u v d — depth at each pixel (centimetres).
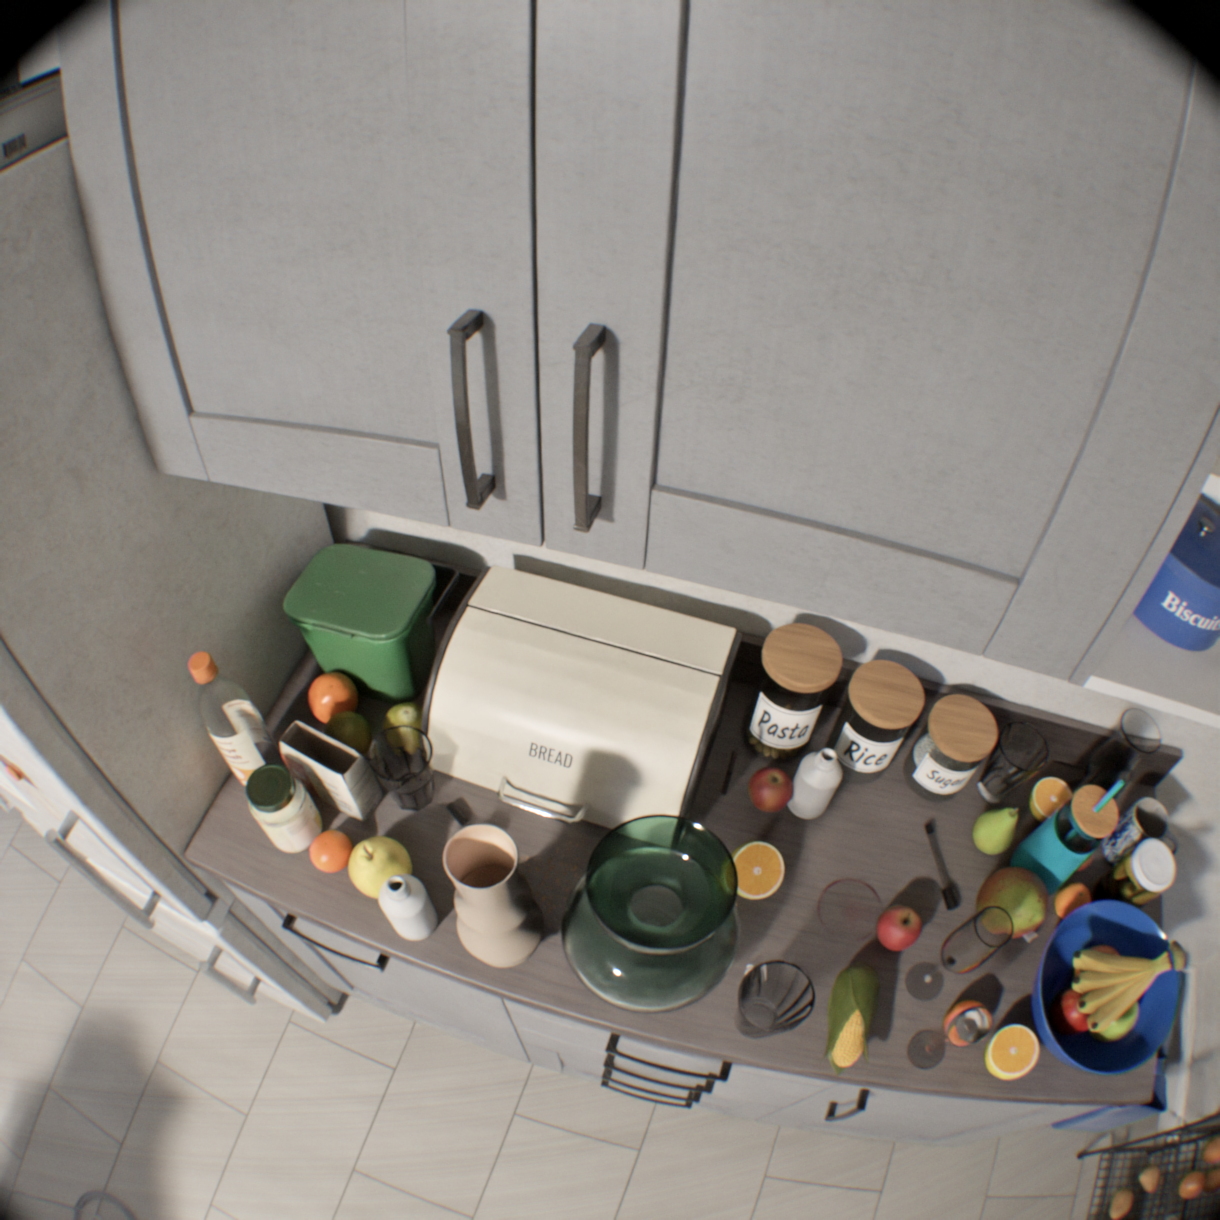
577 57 36.3
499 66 37.7
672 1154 148.9
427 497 69.9
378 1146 146.2
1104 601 54.3
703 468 60.0
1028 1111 97.1
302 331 60.0
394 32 37.1
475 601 108.5
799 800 105.5
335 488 72.6
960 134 33.8
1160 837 94.2
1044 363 43.3
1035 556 54.0
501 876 89.3
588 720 100.6
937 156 35.6
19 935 166.7
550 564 119.5
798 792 104.8
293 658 122.2
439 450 65.4
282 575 113.2
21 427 56.1
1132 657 62.0
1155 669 61.1
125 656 81.6
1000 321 42.5
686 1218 137.7
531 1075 161.5
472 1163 145.6
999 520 54.0
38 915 172.4
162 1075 149.3
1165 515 46.3
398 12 35.8
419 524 121.4
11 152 43.1
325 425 67.9
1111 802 86.0
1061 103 29.2
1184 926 144.1
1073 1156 136.9
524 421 60.3
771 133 38.2
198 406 70.4
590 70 36.9
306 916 95.9
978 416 48.4
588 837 105.8
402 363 60.2
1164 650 62.7
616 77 36.9
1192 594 58.2
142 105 42.9
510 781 106.1
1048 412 45.9
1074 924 89.6
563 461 62.3
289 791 94.0
